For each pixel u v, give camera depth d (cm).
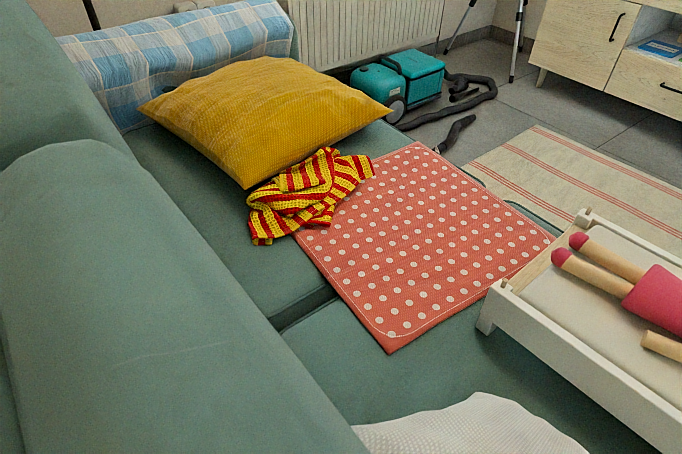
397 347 60.7
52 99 34.4
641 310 51.0
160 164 92.8
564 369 53.4
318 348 61.1
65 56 47.1
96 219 22.7
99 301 18.4
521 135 184.4
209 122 85.9
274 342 20.9
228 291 22.3
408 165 92.3
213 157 83.9
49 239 21.6
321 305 67.5
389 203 83.6
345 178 84.9
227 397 15.7
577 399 55.9
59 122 33.9
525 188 158.4
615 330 52.0
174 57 99.1
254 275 70.7
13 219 23.8
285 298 68.1
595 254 58.6
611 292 54.5
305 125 86.9
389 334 62.2
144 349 16.5
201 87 93.4
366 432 26.3
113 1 140.9
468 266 71.8
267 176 81.2
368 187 87.1
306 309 69.5
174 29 102.8
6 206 24.8
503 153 174.2
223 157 82.1
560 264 57.8
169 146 97.9
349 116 92.9
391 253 74.0
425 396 55.9
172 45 100.4
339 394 56.1
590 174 164.7
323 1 173.6
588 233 64.6
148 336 17.1
